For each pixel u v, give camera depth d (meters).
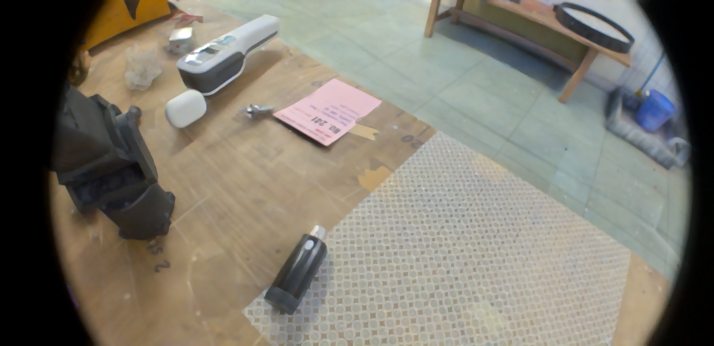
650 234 1.339
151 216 0.269
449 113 1.790
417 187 0.366
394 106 0.469
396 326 0.259
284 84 0.479
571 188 1.489
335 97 0.468
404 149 0.407
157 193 0.273
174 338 0.230
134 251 0.274
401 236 0.319
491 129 1.732
